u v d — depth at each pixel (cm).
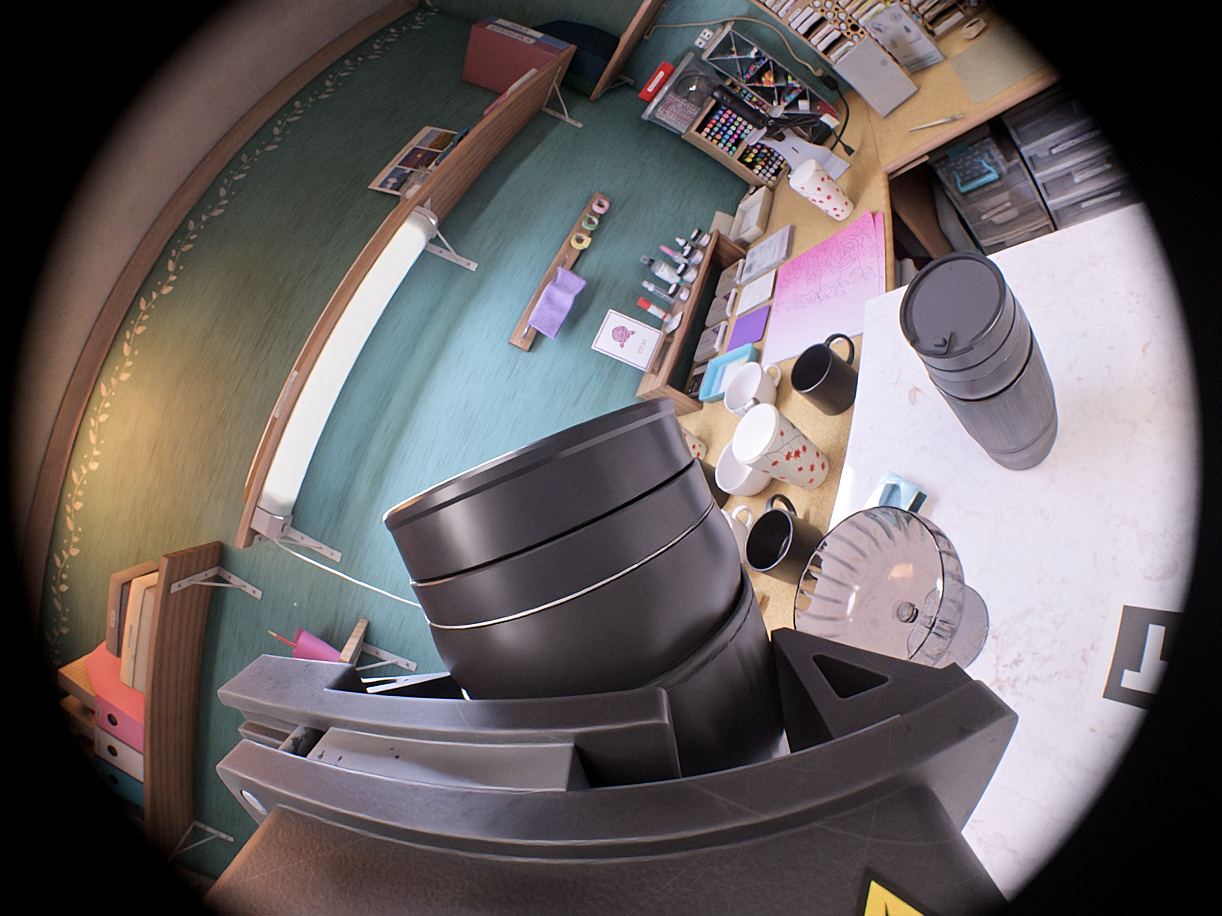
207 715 61.1
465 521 6.9
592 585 6.9
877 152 65.2
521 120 94.1
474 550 6.9
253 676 5.6
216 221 67.5
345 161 81.9
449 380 92.9
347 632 80.5
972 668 19.0
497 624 6.9
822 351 58.7
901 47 49.8
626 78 113.8
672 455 8.3
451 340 93.3
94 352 51.1
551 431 101.1
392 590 85.5
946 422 29.3
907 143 55.6
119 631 41.5
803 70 84.9
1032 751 11.9
